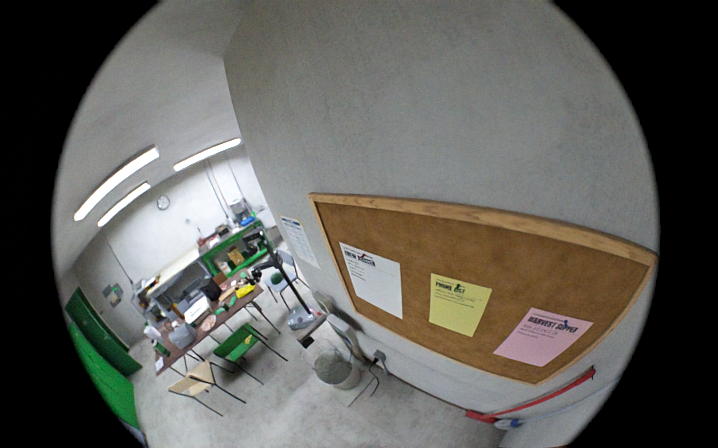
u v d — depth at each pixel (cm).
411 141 26.8
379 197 36.4
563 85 6.3
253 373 147.9
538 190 16.6
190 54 29.4
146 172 124.1
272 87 39.8
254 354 172.1
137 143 59.4
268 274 320.0
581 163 9.7
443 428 73.5
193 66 39.0
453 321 40.2
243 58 39.4
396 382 125.4
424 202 29.7
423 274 39.5
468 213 24.8
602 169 6.9
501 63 11.0
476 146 20.4
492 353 35.3
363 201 39.2
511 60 9.7
